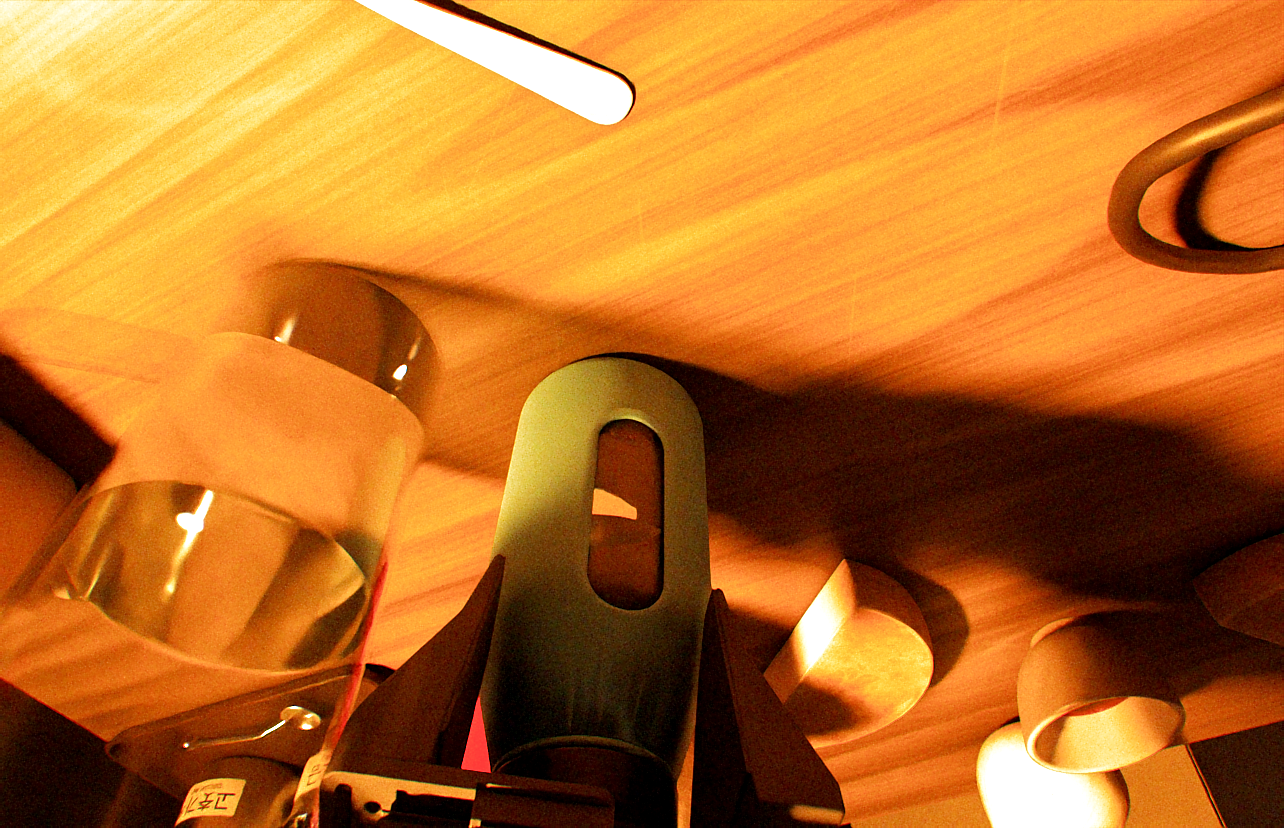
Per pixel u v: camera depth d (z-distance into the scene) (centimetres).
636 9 26.3
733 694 22.1
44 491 37.1
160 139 29.0
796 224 30.9
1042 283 32.3
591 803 18.5
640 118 28.5
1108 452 37.7
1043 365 34.7
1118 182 22.8
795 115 28.4
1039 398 35.8
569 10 26.4
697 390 35.6
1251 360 34.5
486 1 26.2
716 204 30.4
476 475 38.7
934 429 36.9
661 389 33.3
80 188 30.1
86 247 31.6
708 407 36.2
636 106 28.2
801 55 27.2
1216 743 113.7
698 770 24.3
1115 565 42.4
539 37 26.9
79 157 29.3
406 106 28.3
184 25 26.6
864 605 39.7
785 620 45.2
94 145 29.1
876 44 26.9
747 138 28.9
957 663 47.6
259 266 32.0
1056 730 44.9
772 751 20.5
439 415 36.5
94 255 31.8
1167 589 43.6
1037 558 42.1
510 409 36.3
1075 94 27.8
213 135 28.9
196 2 26.2
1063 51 27.0
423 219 30.8
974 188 30.0
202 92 28.0
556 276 32.3
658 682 24.6
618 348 34.3
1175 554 41.9
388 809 18.2
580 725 23.2
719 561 42.3
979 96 27.9
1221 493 39.2
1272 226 30.7
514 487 30.4
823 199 30.3
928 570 42.7
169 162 29.5
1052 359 34.5
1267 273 32.0
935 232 31.0
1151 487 39.0
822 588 43.2
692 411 34.3
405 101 28.1
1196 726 51.8
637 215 30.7
